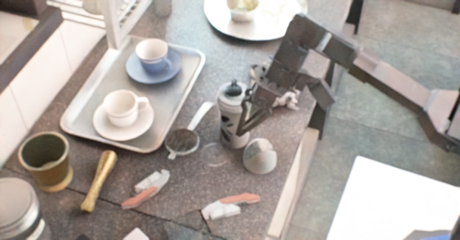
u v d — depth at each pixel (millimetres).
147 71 1475
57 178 1214
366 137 2417
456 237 1057
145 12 1650
